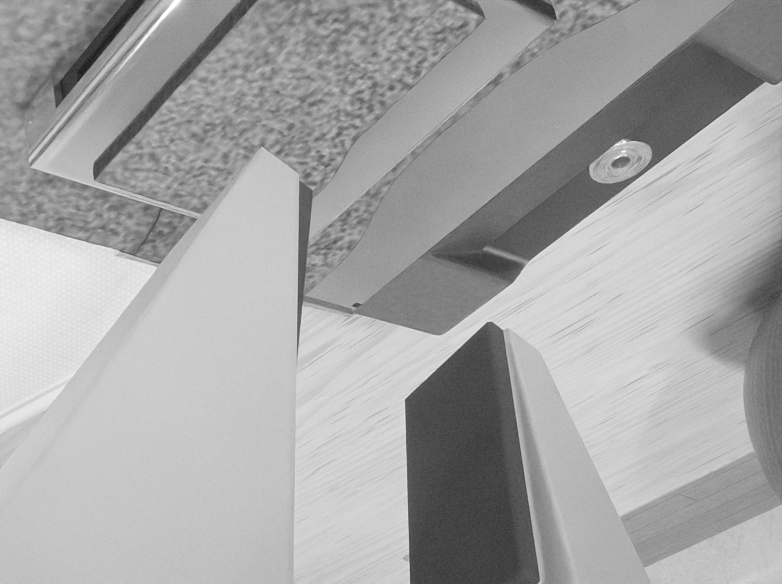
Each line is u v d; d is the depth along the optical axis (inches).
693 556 112.97
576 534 3.62
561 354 12.93
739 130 10.30
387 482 14.66
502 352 4.41
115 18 6.03
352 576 17.03
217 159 6.46
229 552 2.41
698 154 10.46
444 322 9.36
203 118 6.17
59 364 10.83
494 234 8.84
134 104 6.08
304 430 13.06
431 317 9.26
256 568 2.43
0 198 7.01
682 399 14.57
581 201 8.92
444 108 6.62
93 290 10.03
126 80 5.93
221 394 2.82
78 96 6.03
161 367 2.73
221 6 5.67
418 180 7.82
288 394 3.04
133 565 2.19
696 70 7.77
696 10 7.07
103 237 7.51
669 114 8.30
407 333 11.86
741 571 109.80
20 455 2.87
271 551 2.51
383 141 6.74
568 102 7.50
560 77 7.29
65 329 10.40
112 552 2.18
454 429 4.27
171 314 2.93
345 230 8.01
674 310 12.68
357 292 8.74
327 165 6.70
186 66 5.94
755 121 10.24
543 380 4.41
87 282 9.92
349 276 8.55
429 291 8.95
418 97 6.50
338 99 6.28
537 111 7.51
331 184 6.95
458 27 6.04
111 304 10.25
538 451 3.92
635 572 3.72
